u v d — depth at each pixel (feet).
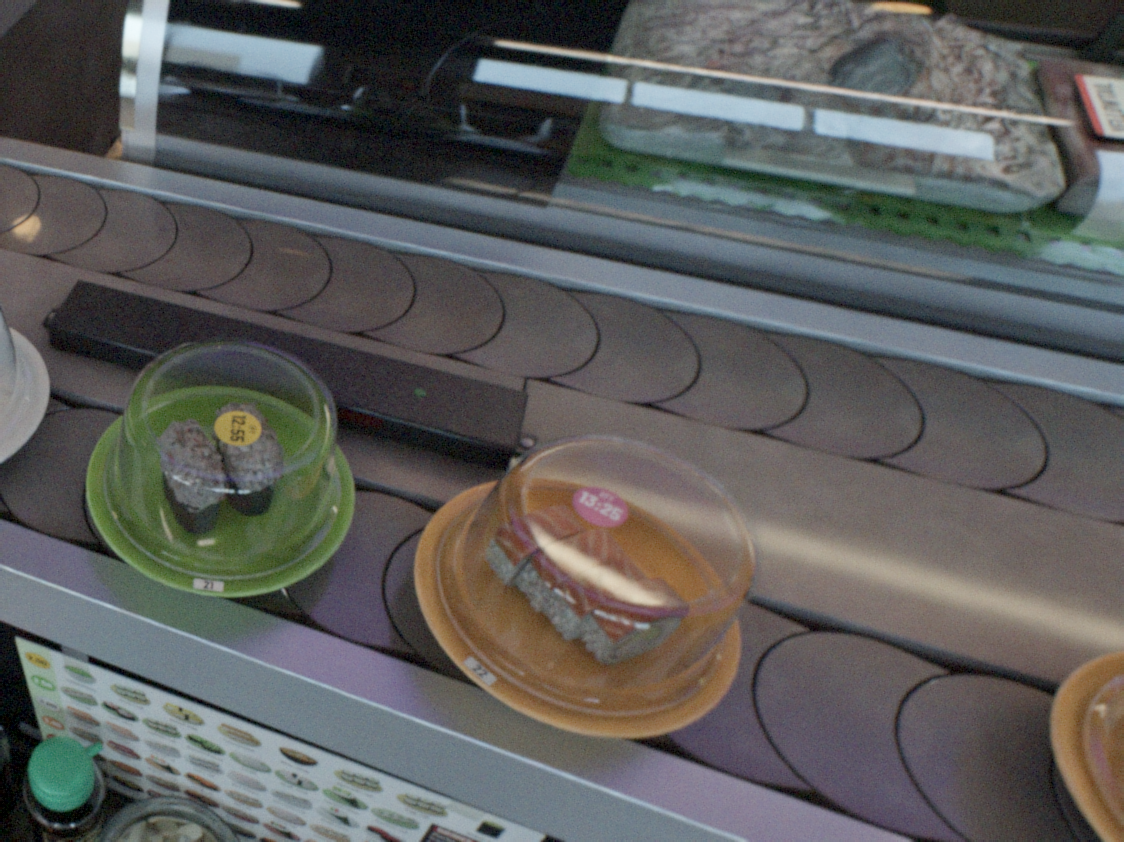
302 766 1.839
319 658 1.524
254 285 2.134
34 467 1.837
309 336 1.999
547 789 1.432
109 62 4.531
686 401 1.832
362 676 1.499
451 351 1.960
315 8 2.072
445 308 2.044
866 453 1.724
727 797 1.344
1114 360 1.831
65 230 2.311
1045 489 1.649
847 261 1.924
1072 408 1.758
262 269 2.168
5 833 2.440
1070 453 1.694
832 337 1.905
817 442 1.747
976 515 1.610
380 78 2.083
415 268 2.134
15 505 1.781
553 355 1.933
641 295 2.016
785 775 1.370
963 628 1.482
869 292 1.946
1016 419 1.750
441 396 1.774
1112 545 1.557
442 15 1.978
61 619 1.738
